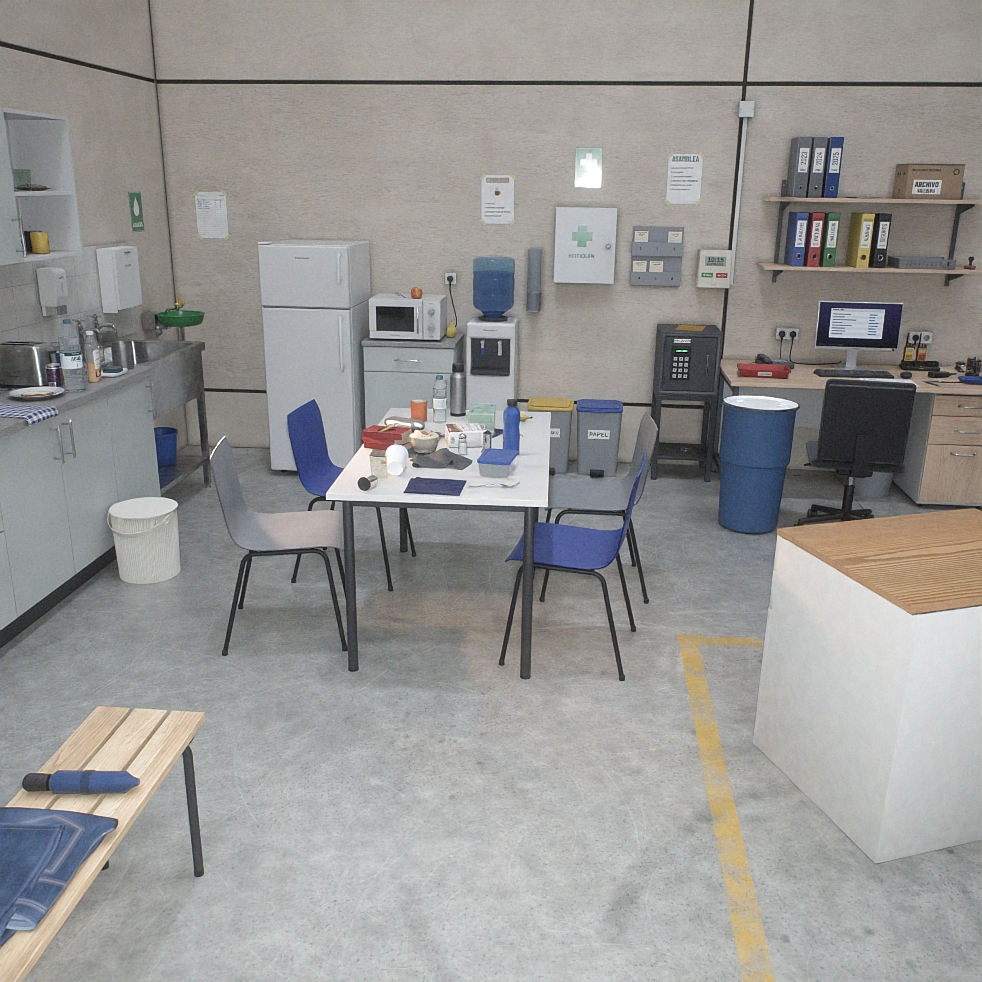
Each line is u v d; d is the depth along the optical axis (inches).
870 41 220.30
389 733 128.72
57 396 163.34
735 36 222.82
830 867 104.38
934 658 98.11
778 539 118.01
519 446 154.82
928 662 98.03
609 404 243.23
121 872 102.14
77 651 149.97
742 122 228.72
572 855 105.70
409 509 217.81
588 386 251.56
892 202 220.14
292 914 96.60
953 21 217.36
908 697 98.69
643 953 92.29
